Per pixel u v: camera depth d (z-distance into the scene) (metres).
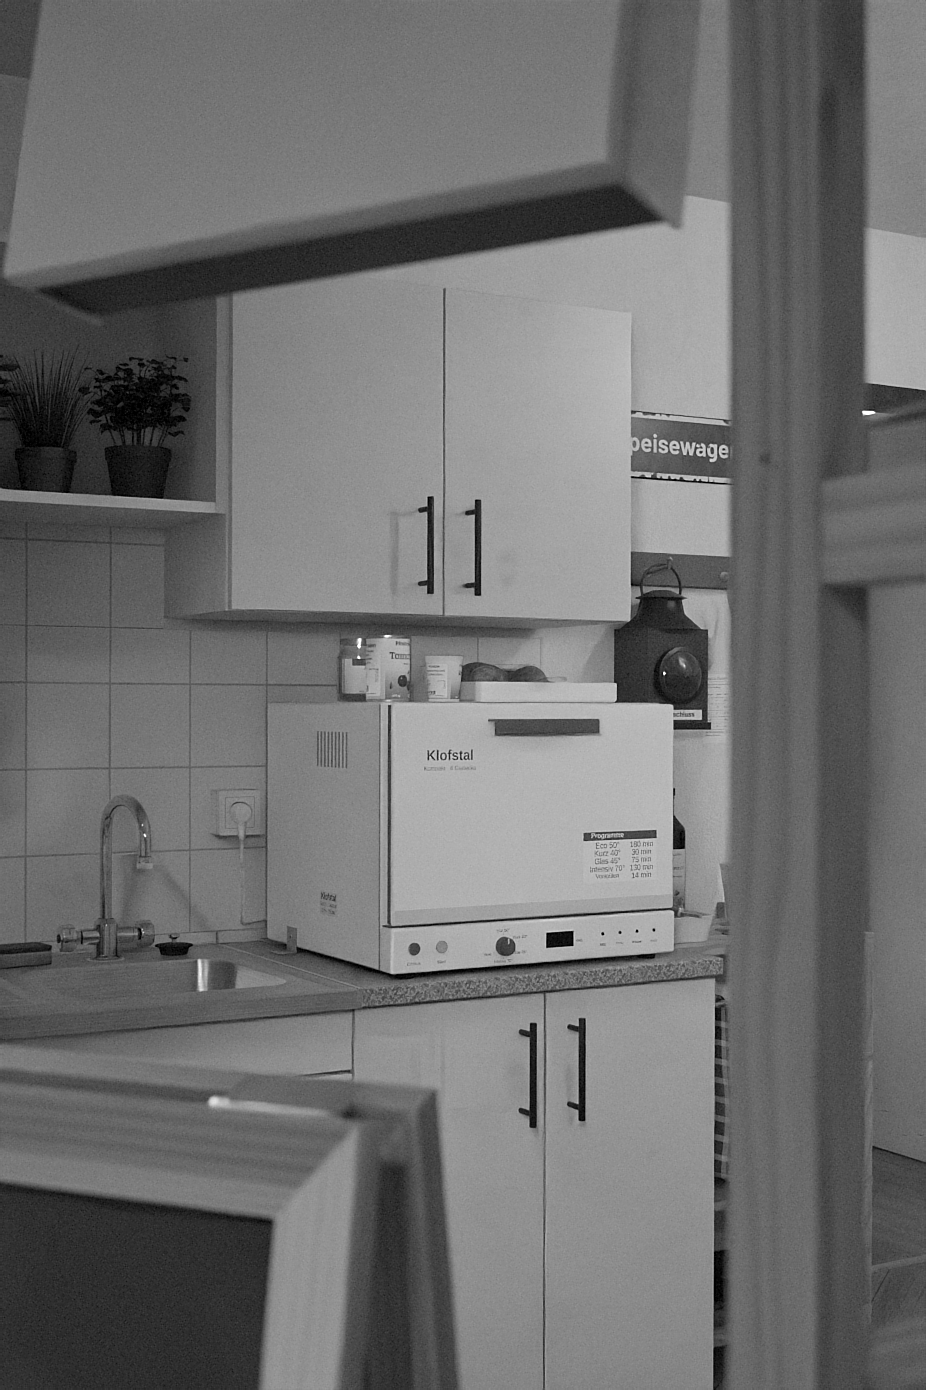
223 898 3.259
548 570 3.236
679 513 3.777
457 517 3.143
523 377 3.211
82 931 3.046
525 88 0.625
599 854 3.002
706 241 3.813
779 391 0.561
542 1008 2.925
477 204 0.644
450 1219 2.840
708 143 3.437
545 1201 2.929
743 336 0.577
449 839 2.860
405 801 2.821
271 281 0.748
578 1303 2.960
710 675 3.814
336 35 0.679
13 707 3.069
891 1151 5.236
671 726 3.076
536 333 3.224
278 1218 0.604
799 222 0.553
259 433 2.957
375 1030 2.774
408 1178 0.647
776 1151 0.561
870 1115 3.590
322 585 3.014
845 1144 0.552
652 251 3.743
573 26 0.618
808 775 0.549
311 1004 2.696
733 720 0.581
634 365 3.720
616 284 3.698
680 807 3.777
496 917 2.902
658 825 3.063
